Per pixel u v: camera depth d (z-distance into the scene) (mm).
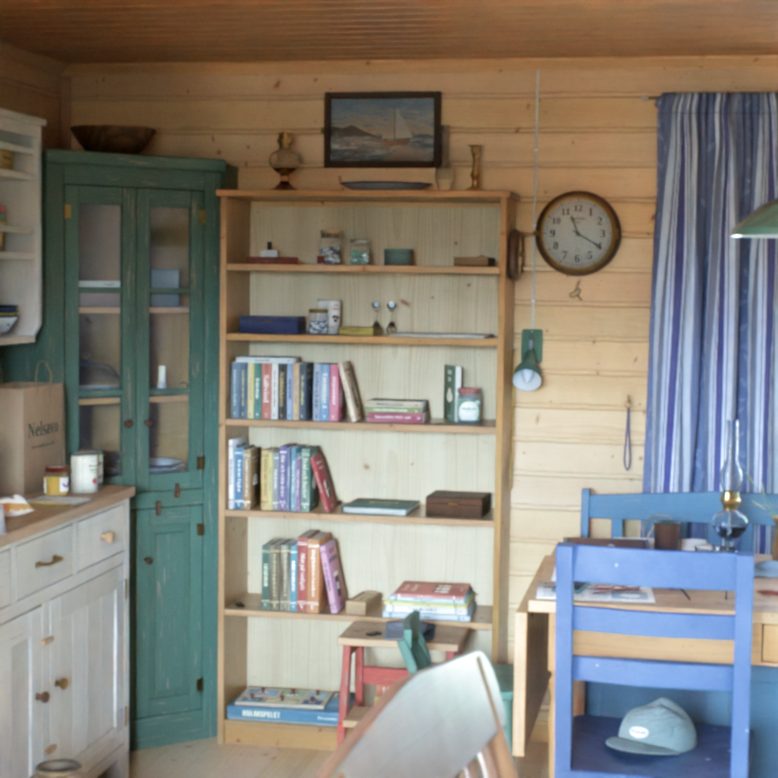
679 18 4139
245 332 4945
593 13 4081
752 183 4775
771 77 4814
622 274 4941
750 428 4808
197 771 4727
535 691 4004
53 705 4069
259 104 5123
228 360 4942
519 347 5018
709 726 3679
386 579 5146
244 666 5223
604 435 4987
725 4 3921
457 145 5010
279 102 5110
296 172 5115
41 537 3963
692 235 4798
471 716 1780
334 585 4953
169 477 4925
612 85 4906
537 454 5031
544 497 5036
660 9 4007
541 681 4178
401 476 5112
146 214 4819
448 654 4529
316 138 5095
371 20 4243
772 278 4755
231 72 5120
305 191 4813
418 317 5065
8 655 3802
